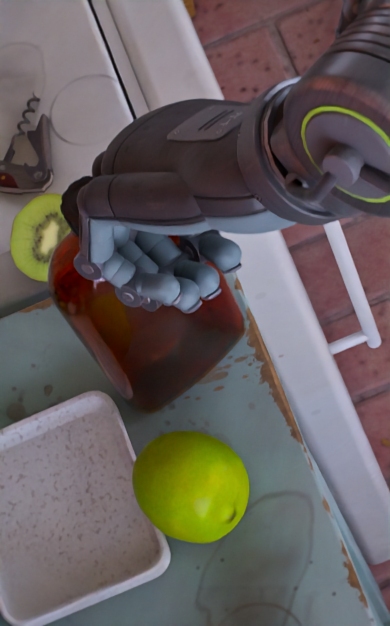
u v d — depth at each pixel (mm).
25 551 1129
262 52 2288
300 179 767
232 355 1157
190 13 2328
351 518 1787
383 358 2076
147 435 1147
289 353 1436
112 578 1108
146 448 1082
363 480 1710
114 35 1328
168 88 1283
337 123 714
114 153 871
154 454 1071
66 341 1189
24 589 1119
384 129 704
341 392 1535
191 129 846
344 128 713
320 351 1454
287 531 1099
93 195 858
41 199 1208
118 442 1145
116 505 1128
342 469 1671
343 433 1602
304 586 1082
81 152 1272
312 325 1414
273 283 1332
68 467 1146
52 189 1265
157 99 1282
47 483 1145
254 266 1302
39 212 1208
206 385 1152
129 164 859
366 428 2045
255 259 1294
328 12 2291
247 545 1101
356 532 1826
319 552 1089
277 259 1306
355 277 1451
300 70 2264
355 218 2162
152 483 1064
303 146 742
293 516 1102
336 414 1563
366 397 2063
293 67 2271
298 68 2266
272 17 2310
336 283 2129
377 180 715
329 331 2106
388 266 2123
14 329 1202
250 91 2268
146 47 1302
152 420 1151
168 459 1063
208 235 945
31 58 1317
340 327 2105
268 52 2286
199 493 1054
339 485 1702
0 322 1207
